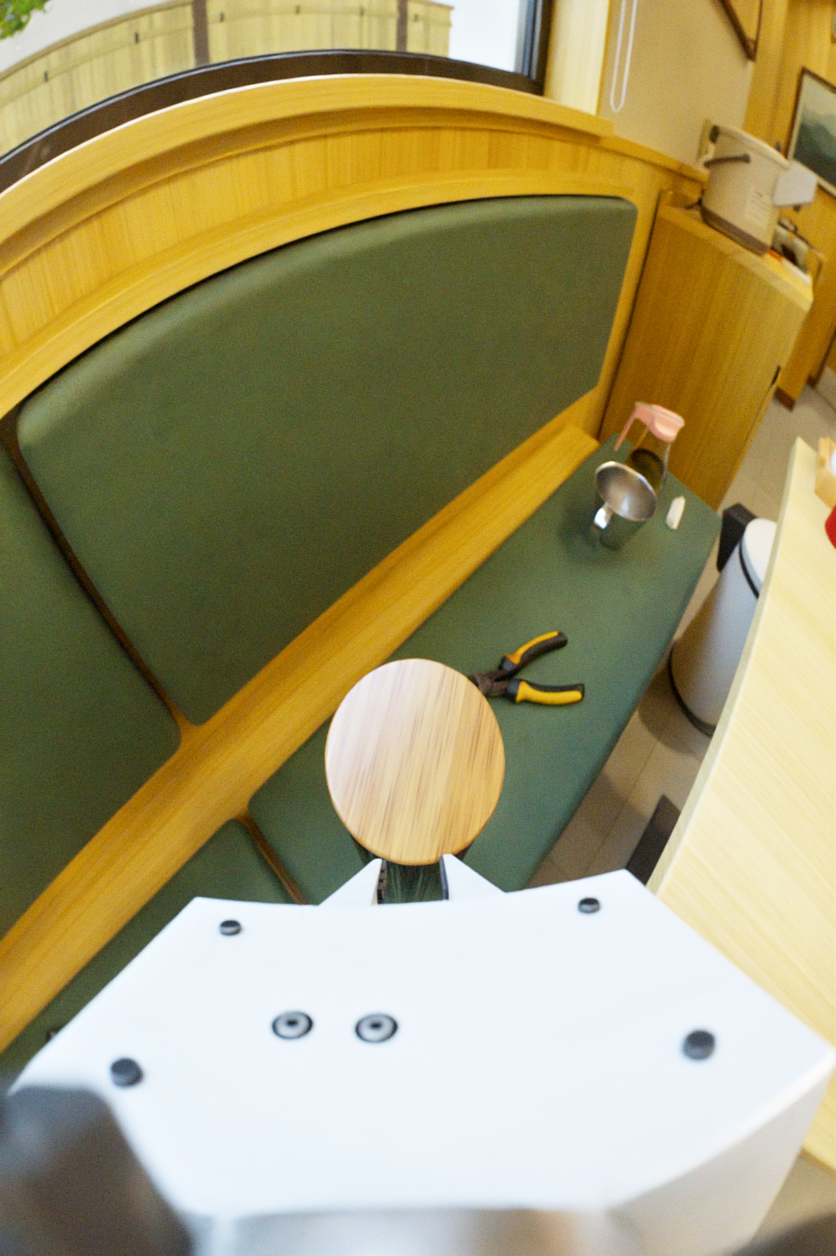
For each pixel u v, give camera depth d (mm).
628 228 605
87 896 476
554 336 633
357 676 673
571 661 627
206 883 461
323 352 353
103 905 475
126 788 422
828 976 181
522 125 410
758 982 191
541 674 616
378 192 312
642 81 477
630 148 580
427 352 451
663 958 68
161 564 336
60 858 371
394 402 458
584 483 818
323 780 534
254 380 317
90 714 339
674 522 769
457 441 594
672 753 1030
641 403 703
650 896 91
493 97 335
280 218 269
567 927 87
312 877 477
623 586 699
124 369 228
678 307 915
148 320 236
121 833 529
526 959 78
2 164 137
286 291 291
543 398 721
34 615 251
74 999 358
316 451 413
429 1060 54
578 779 544
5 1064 272
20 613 239
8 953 398
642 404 701
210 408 299
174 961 75
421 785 235
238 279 265
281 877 513
